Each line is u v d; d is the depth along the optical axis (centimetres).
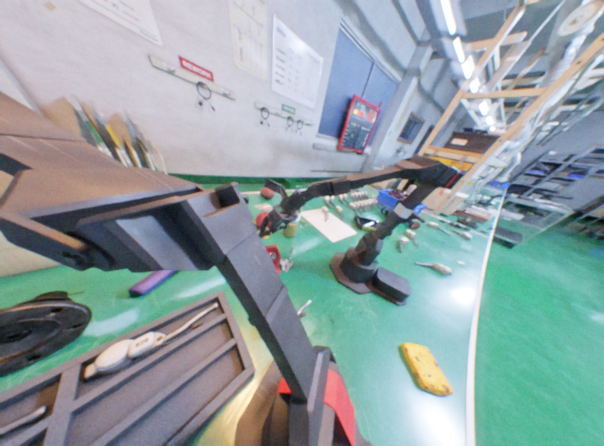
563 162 754.4
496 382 134.4
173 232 12.5
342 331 46.4
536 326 192.8
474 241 127.1
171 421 30.1
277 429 26.1
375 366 42.4
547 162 836.9
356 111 382.3
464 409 42.3
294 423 20.7
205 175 258.8
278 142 305.9
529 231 485.2
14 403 30.8
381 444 34.1
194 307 40.8
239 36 216.6
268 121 277.2
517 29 449.2
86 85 178.4
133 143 206.0
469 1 370.9
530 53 523.9
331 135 392.7
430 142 154.2
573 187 828.2
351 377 39.4
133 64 184.9
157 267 11.6
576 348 184.6
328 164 427.4
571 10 158.9
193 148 235.7
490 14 359.9
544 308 221.4
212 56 209.8
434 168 40.6
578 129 804.1
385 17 332.1
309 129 335.2
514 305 210.9
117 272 46.8
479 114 936.9
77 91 177.9
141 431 29.3
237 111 245.1
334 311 50.5
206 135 236.9
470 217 170.4
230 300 45.8
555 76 166.8
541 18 420.9
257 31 224.5
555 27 173.6
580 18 151.5
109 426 29.5
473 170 140.5
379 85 409.8
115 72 182.1
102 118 153.9
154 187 16.9
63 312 33.4
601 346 196.4
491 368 141.2
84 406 30.0
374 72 380.4
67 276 44.7
